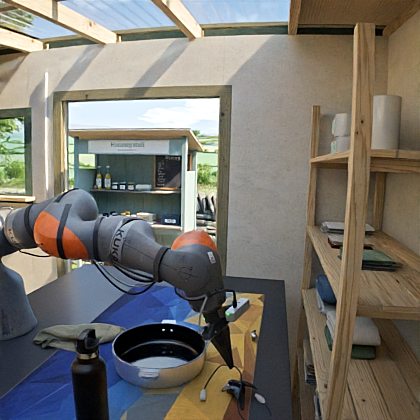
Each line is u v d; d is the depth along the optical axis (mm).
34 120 2221
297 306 2045
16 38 2020
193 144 3984
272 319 1435
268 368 1073
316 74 1863
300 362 1845
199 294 875
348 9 1604
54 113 2180
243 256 2069
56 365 1037
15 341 1163
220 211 2055
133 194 4388
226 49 1936
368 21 1761
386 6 1515
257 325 1375
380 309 841
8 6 1547
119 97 2084
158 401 899
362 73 746
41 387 920
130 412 848
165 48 2000
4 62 2215
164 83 2028
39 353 1100
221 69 1956
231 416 848
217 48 1945
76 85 2134
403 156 752
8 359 1046
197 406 884
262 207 2012
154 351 1149
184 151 3696
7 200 2223
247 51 1916
